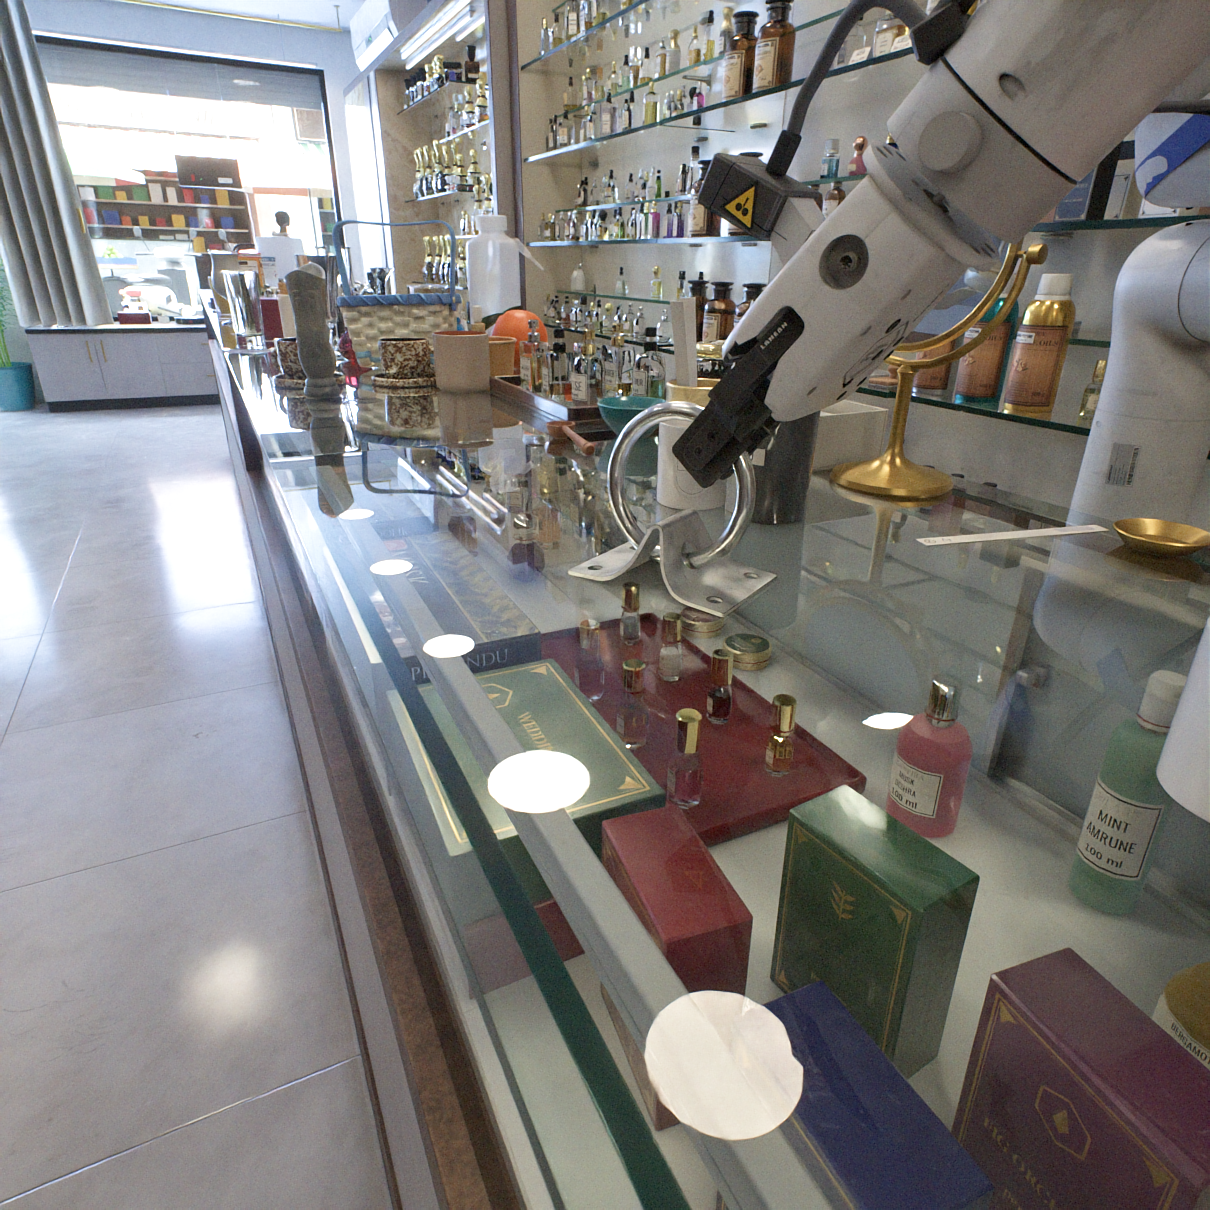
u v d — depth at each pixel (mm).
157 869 1474
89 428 5104
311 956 1293
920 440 1901
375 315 1304
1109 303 1465
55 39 5320
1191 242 662
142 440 4807
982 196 307
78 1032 1171
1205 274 642
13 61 4786
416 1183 620
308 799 1574
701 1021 220
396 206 4959
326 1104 1072
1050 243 1545
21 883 1442
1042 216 323
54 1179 991
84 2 5286
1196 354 703
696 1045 213
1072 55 275
